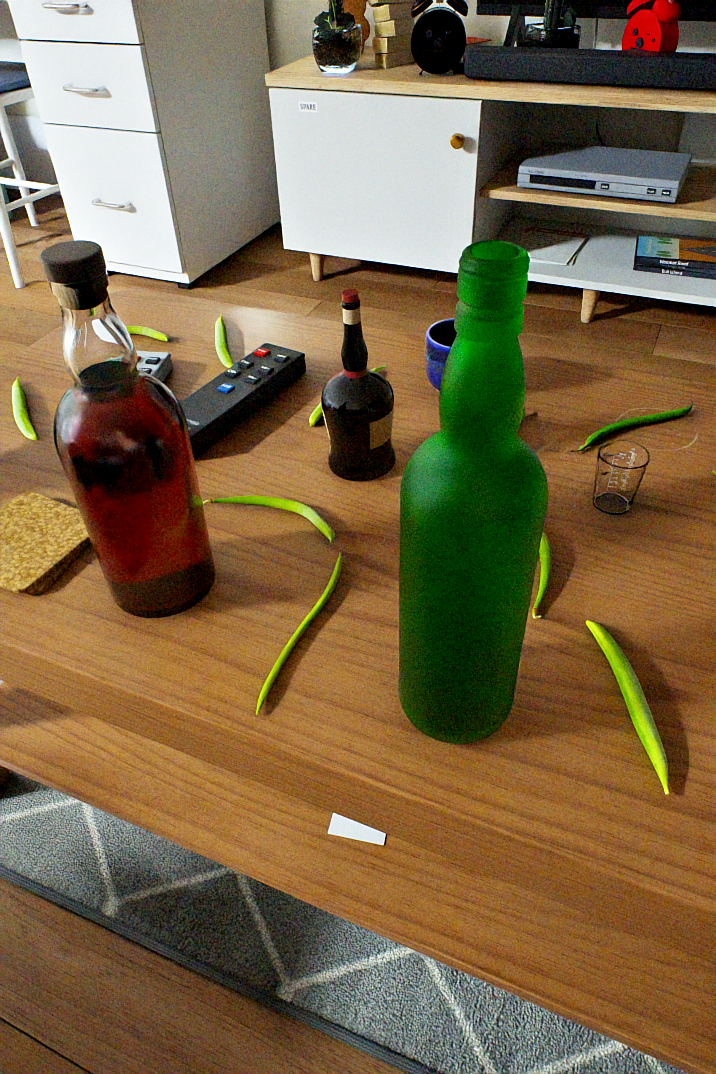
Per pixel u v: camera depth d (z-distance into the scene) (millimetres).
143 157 1810
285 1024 736
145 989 764
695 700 485
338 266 2141
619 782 444
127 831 886
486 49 1559
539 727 474
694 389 767
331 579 571
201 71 1843
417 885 696
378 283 2045
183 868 851
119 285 2093
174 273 2010
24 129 2597
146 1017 745
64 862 860
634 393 765
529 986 630
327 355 847
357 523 628
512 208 2033
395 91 1634
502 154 1811
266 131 2163
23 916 822
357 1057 714
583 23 1767
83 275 407
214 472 688
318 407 748
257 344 872
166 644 536
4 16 2308
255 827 743
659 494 643
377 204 1802
